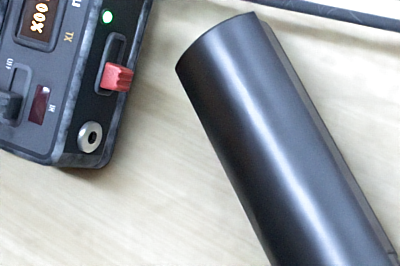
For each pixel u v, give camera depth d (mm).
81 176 228
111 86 200
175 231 211
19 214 239
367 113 187
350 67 190
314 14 175
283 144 173
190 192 209
